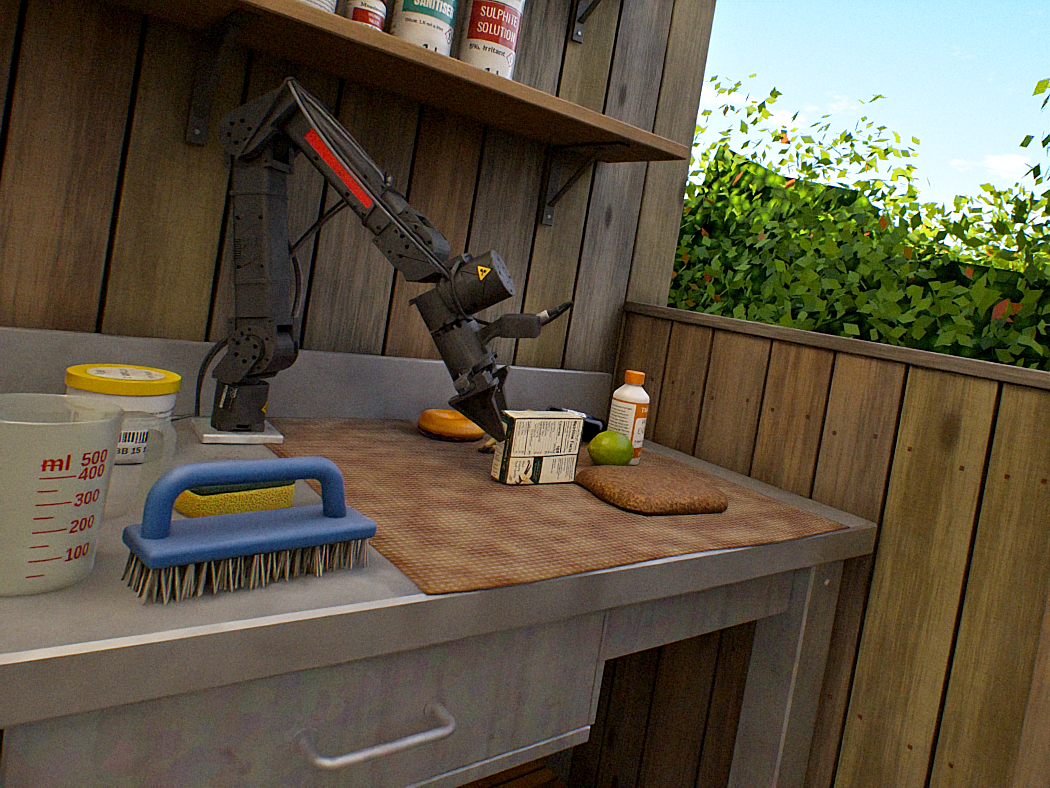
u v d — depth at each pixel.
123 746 0.482
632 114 1.497
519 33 1.177
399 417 1.207
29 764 0.448
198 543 0.510
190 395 0.999
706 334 1.378
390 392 1.191
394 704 0.614
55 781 0.458
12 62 0.872
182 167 0.989
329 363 1.120
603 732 1.466
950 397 1.032
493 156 1.302
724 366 1.339
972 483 0.996
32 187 0.885
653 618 0.847
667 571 0.766
